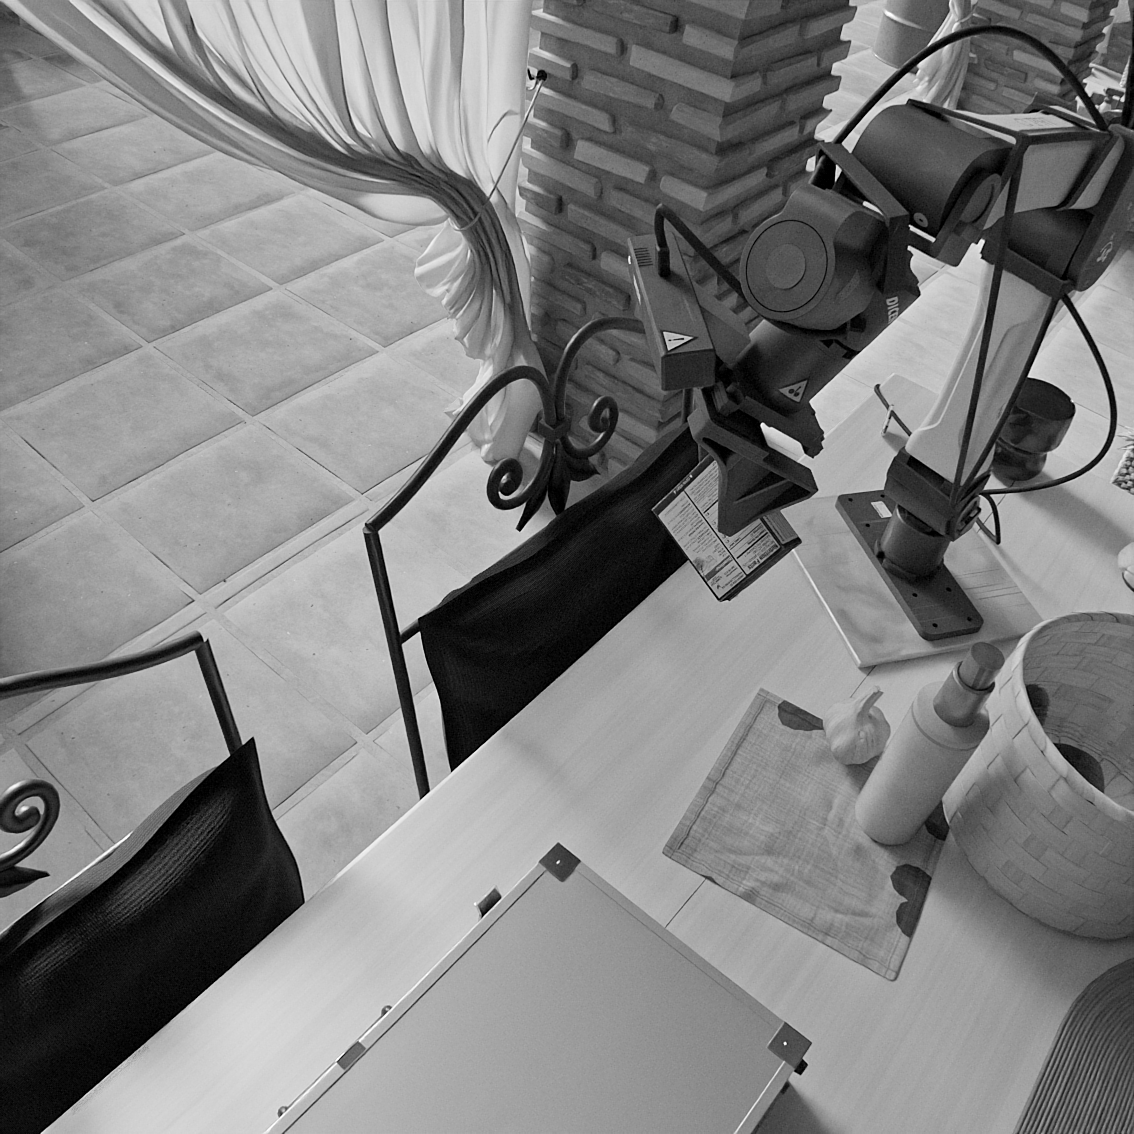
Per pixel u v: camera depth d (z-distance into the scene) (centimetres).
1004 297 76.9
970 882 76.9
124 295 260.8
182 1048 62.2
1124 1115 63.3
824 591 97.4
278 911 75.7
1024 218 72.9
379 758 168.9
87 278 265.2
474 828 76.3
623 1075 58.2
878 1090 64.8
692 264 183.4
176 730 168.0
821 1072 65.4
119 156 320.0
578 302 206.8
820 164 56.9
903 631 94.7
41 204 292.5
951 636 94.6
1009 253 74.5
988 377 80.9
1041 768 69.1
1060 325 304.3
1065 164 63.0
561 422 94.1
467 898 72.1
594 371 213.4
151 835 68.3
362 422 232.4
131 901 65.0
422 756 98.0
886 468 114.0
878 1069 65.8
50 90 355.8
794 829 78.9
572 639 94.8
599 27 171.5
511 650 87.7
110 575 191.0
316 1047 63.3
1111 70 530.4
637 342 201.0
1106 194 67.8
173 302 260.5
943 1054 66.9
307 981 66.4
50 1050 60.8
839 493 109.8
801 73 176.0
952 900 75.7
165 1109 59.4
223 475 214.7
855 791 82.0
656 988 62.2
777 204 201.7
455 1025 59.3
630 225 189.5
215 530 202.7
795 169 199.9
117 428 222.1
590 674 88.2
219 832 68.8
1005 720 72.9
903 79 462.7
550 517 216.1
